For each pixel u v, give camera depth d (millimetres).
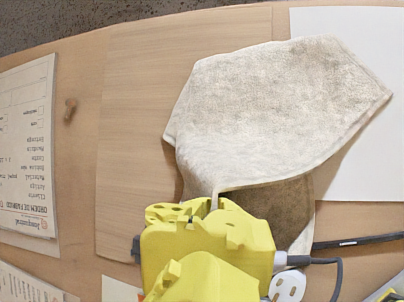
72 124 473
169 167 405
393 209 309
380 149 316
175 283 124
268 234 165
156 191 410
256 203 329
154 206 176
